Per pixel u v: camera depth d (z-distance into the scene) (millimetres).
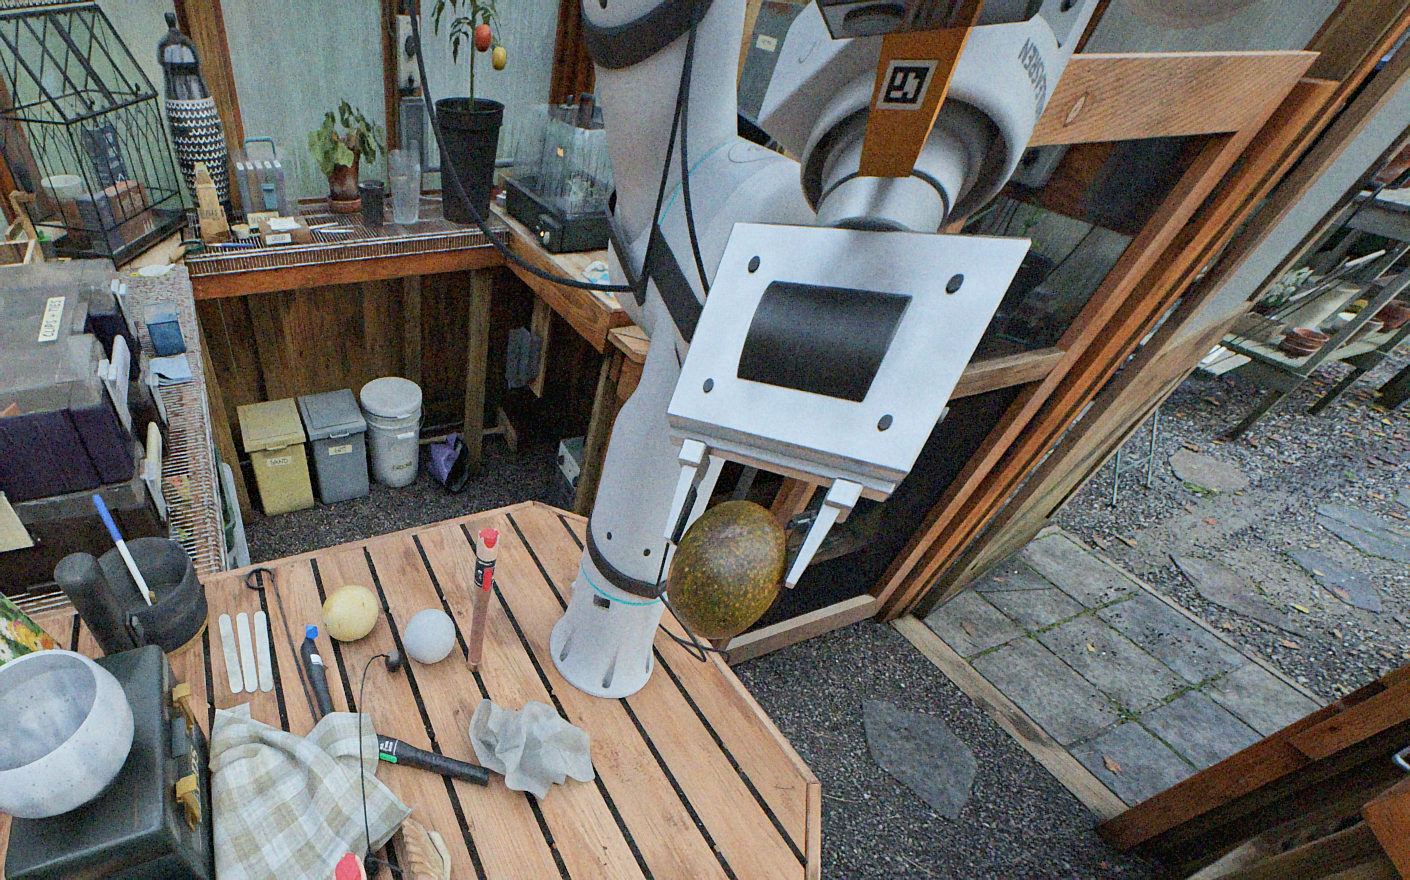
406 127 1802
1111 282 1243
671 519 324
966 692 1827
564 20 1876
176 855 446
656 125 363
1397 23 971
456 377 2630
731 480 2171
